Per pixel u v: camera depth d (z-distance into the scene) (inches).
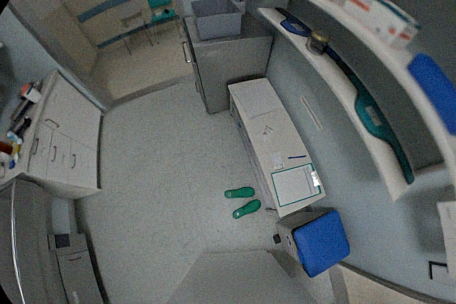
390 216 17.66
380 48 8.06
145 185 52.28
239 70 44.56
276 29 34.06
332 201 34.71
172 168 55.02
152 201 50.29
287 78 39.25
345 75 17.84
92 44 73.15
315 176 36.36
